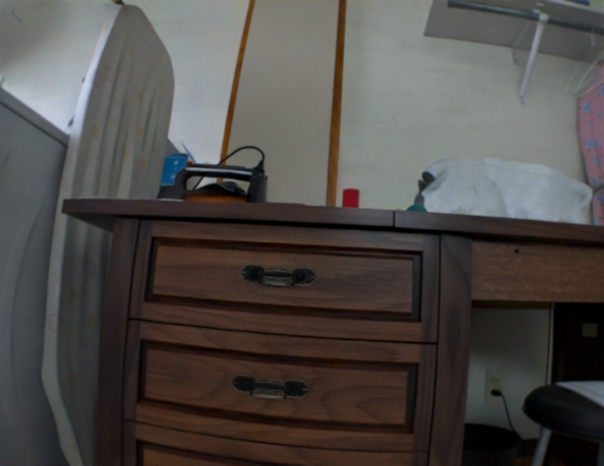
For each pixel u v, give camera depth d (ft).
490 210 2.835
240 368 1.974
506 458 2.459
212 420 1.926
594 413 1.348
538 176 2.949
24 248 2.316
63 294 2.430
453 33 4.428
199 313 2.038
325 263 2.054
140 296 2.073
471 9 3.659
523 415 3.668
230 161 4.252
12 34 5.161
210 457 1.910
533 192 2.868
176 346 2.039
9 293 2.172
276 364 1.970
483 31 4.288
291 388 1.894
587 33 3.870
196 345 2.007
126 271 2.098
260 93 4.399
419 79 4.457
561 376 3.206
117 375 1.988
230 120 4.415
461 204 2.893
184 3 4.929
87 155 2.722
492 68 4.449
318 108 4.318
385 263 2.037
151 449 1.913
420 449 1.842
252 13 4.728
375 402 1.906
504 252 2.049
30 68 4.942
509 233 1.956
